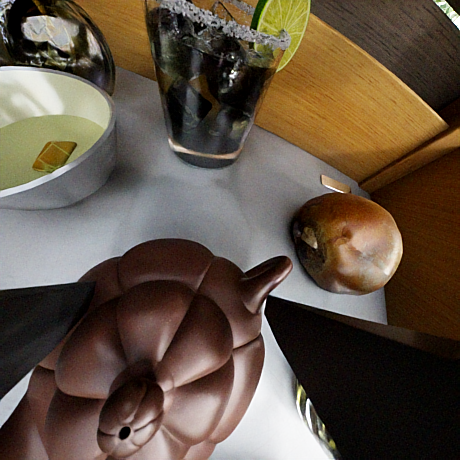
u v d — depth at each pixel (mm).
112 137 77
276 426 80
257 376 57
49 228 84
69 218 90
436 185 135
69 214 90
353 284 94
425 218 136
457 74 107
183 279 58
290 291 118
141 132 133
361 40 113
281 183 160
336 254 96
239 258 116
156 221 107
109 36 133
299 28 76
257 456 71
